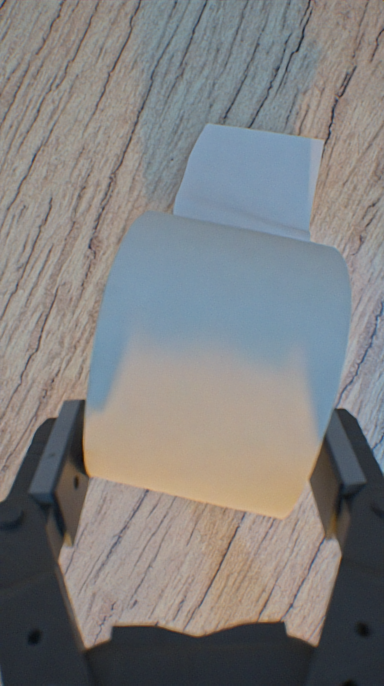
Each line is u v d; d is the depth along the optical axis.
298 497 0.110
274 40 0.205
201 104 0.206
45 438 0.121
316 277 0.106
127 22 0.203
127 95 0.205
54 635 0.067
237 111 0.206
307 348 0.098
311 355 0.098
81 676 0.062
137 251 0.106
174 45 0.204
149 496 0.215
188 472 0.111
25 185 0.206
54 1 0.202
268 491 0.111
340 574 0.074
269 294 0.101
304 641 0.072
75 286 0.209
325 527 0.110
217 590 0.218
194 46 0.204
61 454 0.110
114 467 0.116
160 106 0.205
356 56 0.206
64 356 0.211
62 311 0.210
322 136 0.208
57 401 0.212
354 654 0.063
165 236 0.111
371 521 0.088
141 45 0.204
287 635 0.072
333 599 0.071
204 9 0.204
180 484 0.116
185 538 0.216
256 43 0.205
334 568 0.219
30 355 0.210
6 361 0.210
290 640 0.072
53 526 0.101
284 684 0.065
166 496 0.215
